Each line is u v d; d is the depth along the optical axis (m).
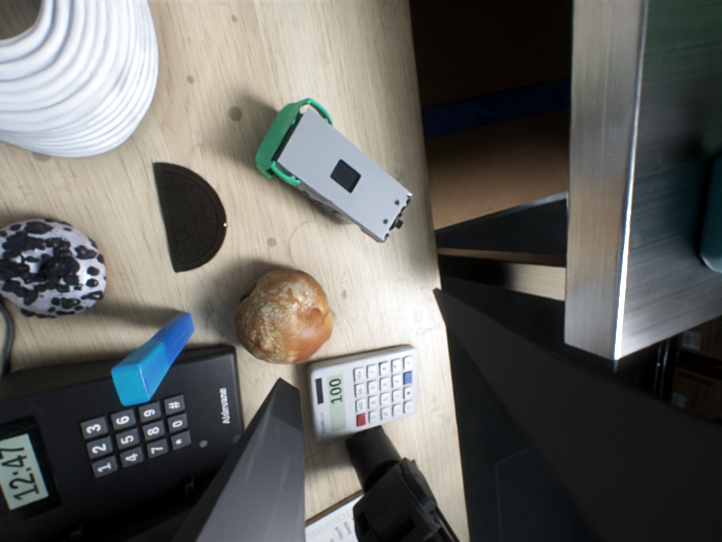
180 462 0.267
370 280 0.312
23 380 0.224
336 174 0.226
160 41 0.220
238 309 0.257
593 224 0.203
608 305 0.209
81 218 0.234
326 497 0.369
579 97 0.190
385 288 0.319
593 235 0.205
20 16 0.198
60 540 0.228
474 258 0.366
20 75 0.166
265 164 0.219
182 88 0.230
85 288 0.224
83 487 0.229
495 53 0.477
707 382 1.404
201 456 0.277
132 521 0.255
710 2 0.162
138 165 0.235
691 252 0.209
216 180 0.252
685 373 1.475
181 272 0.262
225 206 0.259
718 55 0.172
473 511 1.626
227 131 0.245
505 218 1.214
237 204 0.261
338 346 0.321
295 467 0.086
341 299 0.309
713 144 0.188
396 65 0.267
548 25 0.489
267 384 0.311
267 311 0.234
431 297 0.337
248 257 0.274
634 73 0.163
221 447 0.286
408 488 0.247
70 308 0.222
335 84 0.258
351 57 0.256
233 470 0.072
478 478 1.569
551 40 0.497
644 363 1.701
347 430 0.330
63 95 0.173
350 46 0.253
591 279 0.215
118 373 0.154
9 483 0.204
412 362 0.337
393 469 0.268
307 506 0.365
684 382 1.487
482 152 0.514
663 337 0.224
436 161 0.496
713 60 0.172
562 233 1.311
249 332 0.241
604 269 0.205
